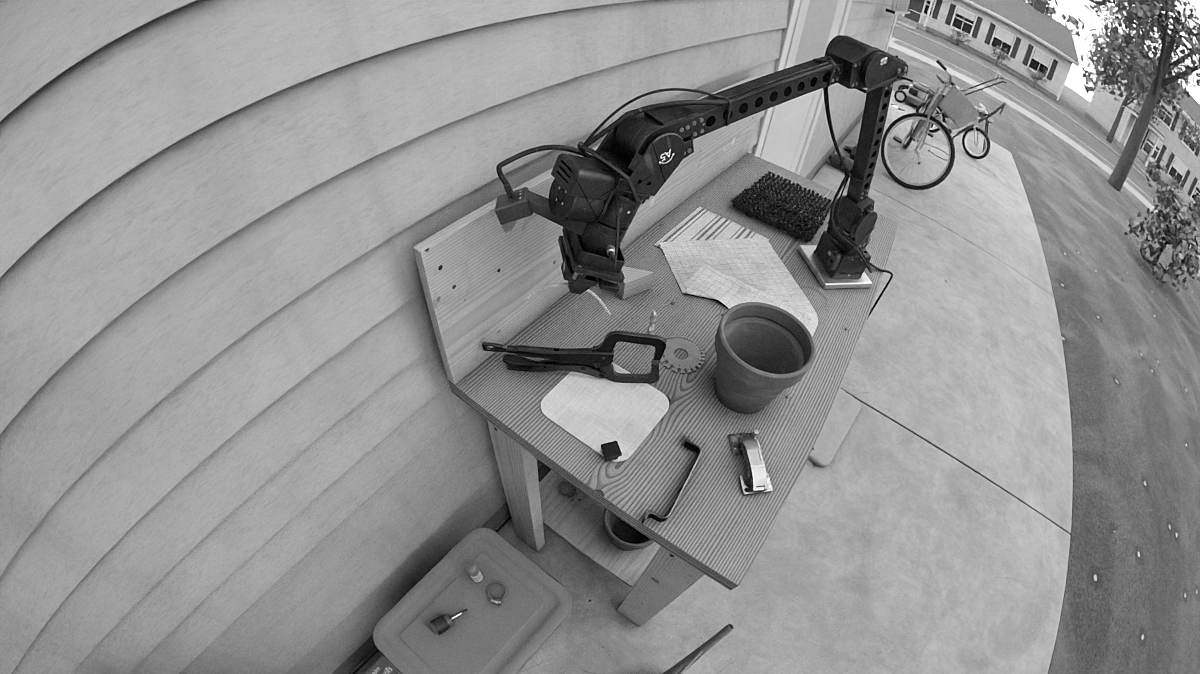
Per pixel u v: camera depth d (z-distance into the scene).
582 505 1.283
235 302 0.413
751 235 1.109
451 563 0.999
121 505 0.342
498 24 0.517
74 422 0.271
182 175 0.305
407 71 0.455
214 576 0.509
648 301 0.928
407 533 0.979
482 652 0.870
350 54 0.380
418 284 0.645
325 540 0.732
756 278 1.002
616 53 0.725
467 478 1.097
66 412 0.261
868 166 0.789
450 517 1.127
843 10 1.799
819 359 0.858
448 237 0.581
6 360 0.182
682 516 0.639
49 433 0.243
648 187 0.540
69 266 0.232
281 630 0.706
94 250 0.251
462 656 0.858
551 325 0.867
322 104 0.394
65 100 0.168
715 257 1.034
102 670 0.305
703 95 1.091
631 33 0.729
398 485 0.855
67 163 0.194
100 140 0.215
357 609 0.937
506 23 0.526
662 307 0.919
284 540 0.633
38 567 0.222
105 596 0.325
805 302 0.962
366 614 0.974
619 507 0.644
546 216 0.579
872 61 0.552
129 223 0.275
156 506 0.398
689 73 0.967
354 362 0.617
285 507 0.604
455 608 0.931
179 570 0.450
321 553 0.733
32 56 0.114
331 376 0.591
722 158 1.268
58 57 0.139
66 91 0.165
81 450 0.282
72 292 0.241
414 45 0.444
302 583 0.711
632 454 0.702
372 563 0.890
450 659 0.849
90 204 0.234
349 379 0.620
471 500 1.178
